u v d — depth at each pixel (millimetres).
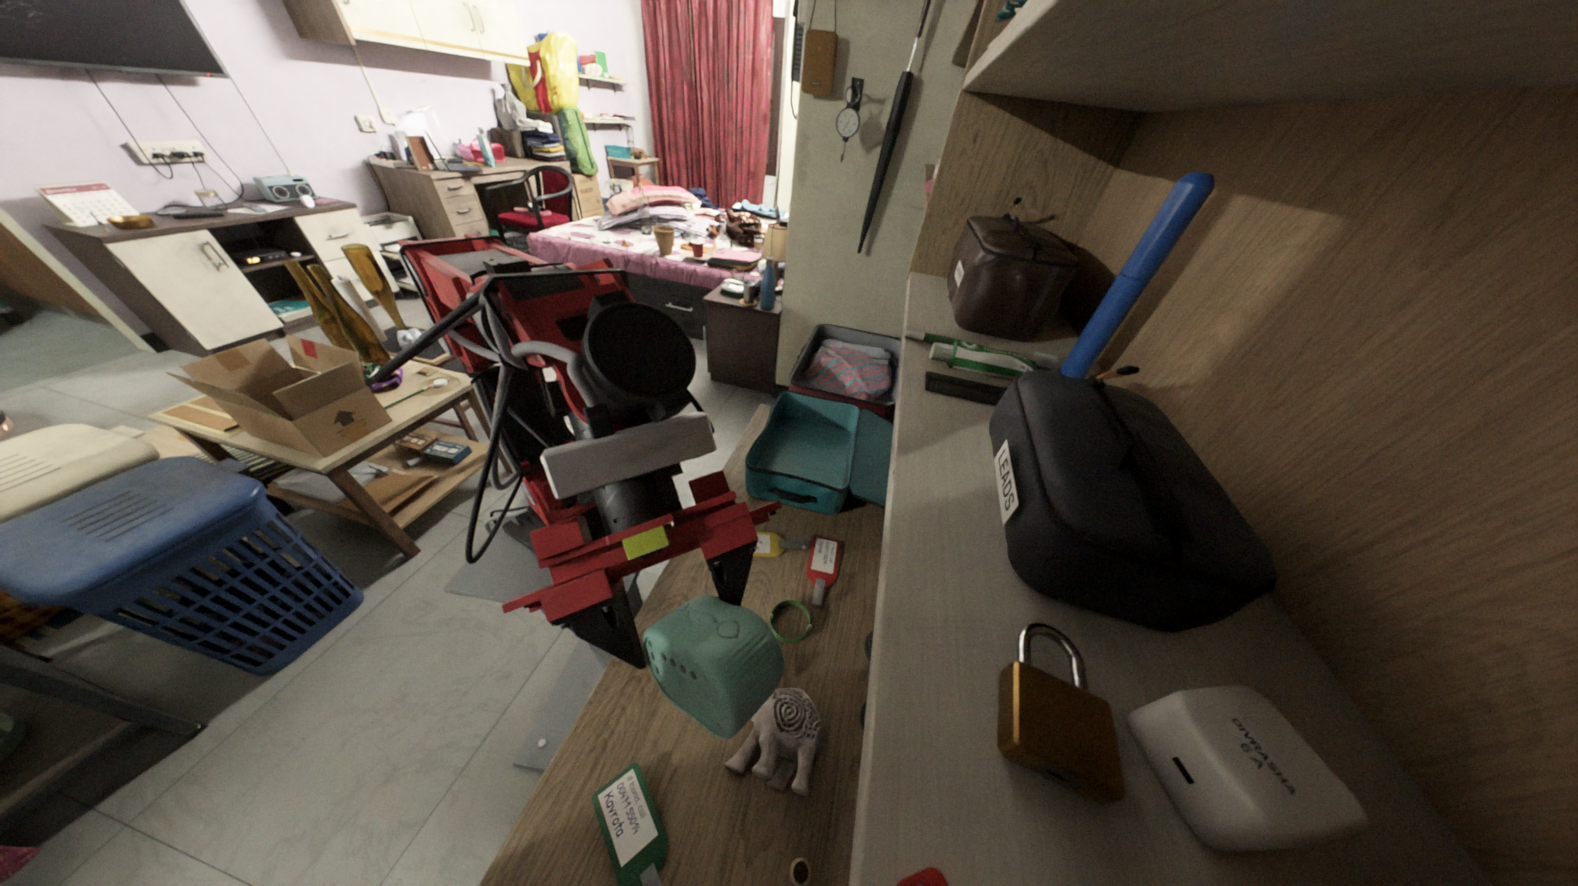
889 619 222
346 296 1452
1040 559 225
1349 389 249
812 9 1337
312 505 1361
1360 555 225
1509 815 161
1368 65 206
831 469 902
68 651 1085
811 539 753
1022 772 174
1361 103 282
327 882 830
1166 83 326
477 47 2890
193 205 2111
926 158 1506
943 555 259
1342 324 261
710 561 287
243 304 2135
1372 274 251
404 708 1065
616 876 403
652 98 4857
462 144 3099
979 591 241
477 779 973
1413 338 225
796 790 436
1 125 1626
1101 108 562
